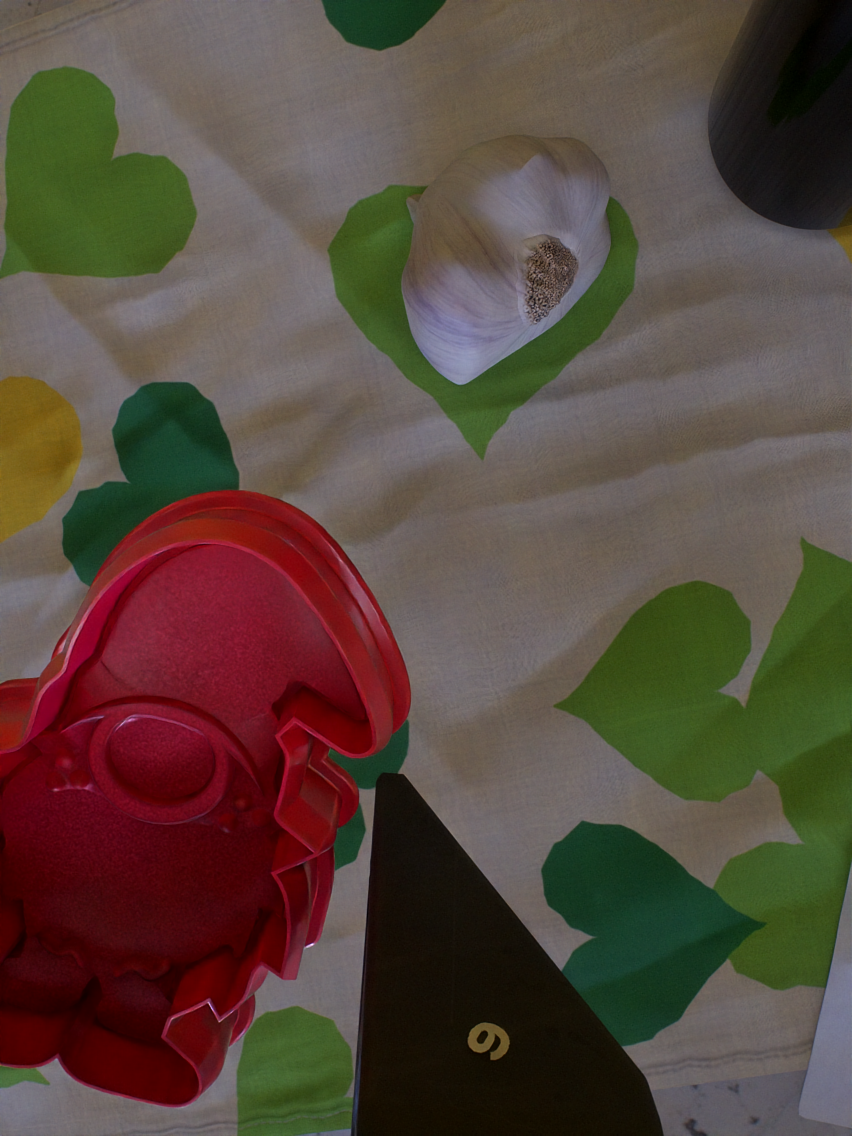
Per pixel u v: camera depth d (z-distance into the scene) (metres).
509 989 0.080
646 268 0.249
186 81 0.264
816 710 0.250
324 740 0.091
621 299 0.250
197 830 0.101
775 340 0.245
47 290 0.275
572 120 0.249
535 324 0.219
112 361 0.273
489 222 0.206
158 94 0.266
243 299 0.266
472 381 0.258
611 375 0.252
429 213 0.214
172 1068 0.105
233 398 0.269
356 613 0.098
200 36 0.263
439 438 0.260
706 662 0.253
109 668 0.097
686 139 0.245
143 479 0.275
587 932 0.263
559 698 0.260
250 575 0.095
